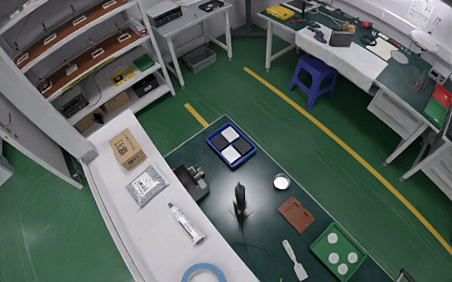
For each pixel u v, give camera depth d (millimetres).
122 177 645
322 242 847
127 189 612
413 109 1171
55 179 1989
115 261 1538
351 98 2189
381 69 1375
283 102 2231
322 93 2052
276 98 2267
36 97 434
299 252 846
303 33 1645
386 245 1393
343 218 1567
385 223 1486
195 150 1159
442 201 1469
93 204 1817
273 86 2362
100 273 1484
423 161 1342
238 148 1107
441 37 1187
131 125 751
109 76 2011
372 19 1659
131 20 1938
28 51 1277
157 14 1823
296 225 891
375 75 1345
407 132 1371
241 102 2278
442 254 1228
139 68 1954
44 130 502
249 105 2248
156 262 507
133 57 2130
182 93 2428
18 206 1838
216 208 987
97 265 1520
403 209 1515
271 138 2020
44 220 1747
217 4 2026
